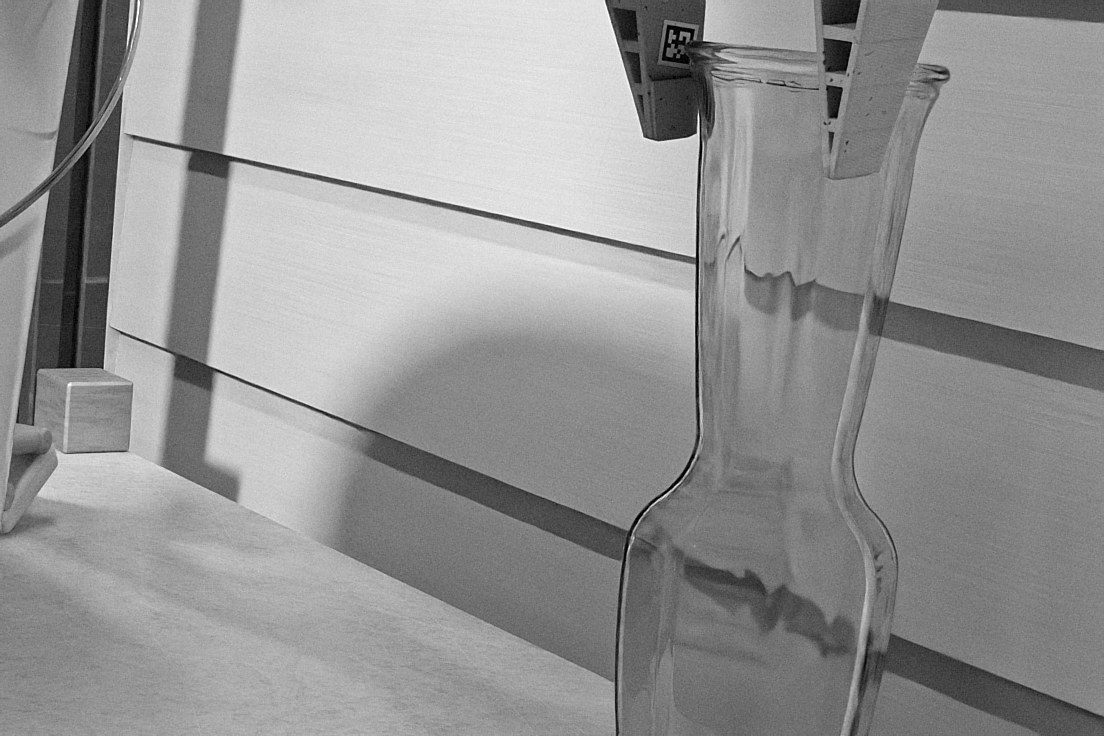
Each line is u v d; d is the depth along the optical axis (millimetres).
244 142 1168
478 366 993
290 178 1140
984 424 746
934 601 760
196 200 1225
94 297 1132
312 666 784
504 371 976
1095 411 707
